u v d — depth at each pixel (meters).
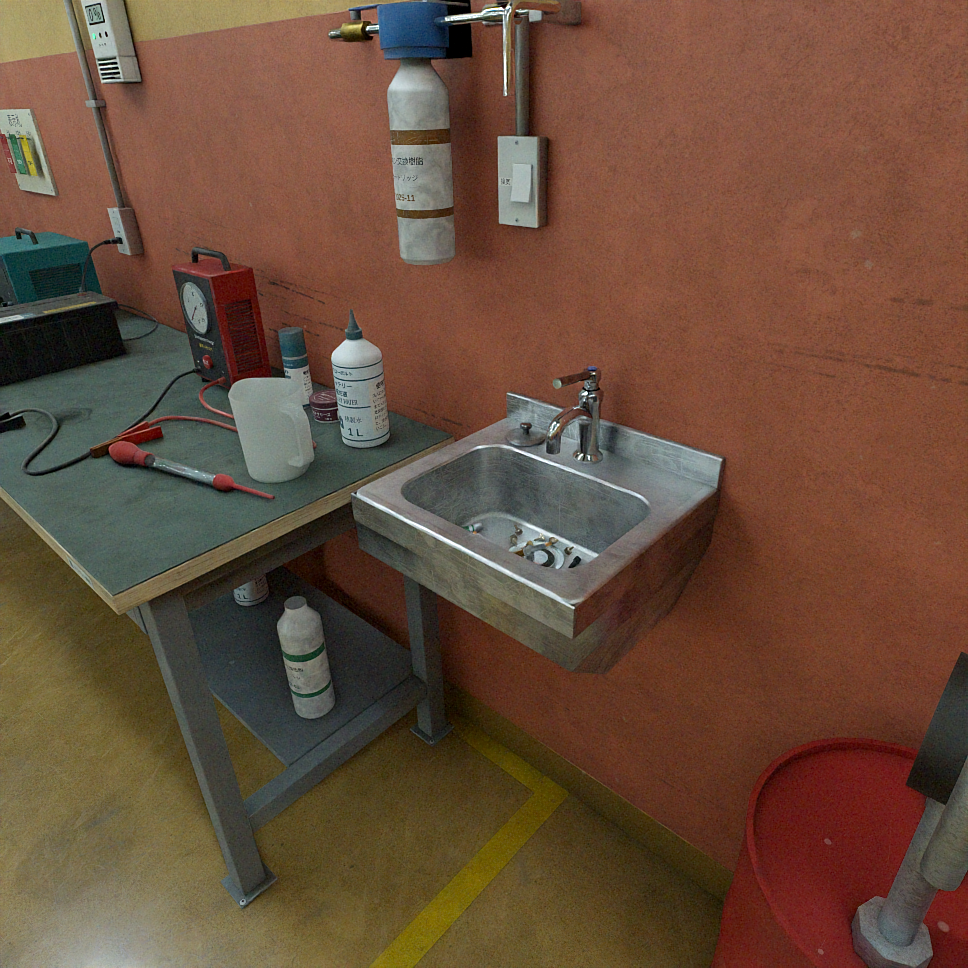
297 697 1.483
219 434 1.368
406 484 1.030
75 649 2.008
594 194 0.959
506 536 1.117
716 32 0.781
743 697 1.115
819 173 0.764
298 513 1.115
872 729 0.978
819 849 0.794
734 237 0.853
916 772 0.541
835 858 0.784
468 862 1.421
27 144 2.206
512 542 1.102
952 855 0.409
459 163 1.099
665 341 0.970
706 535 1.021
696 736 1.220
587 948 1.273
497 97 1.006
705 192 0.856
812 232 0.791
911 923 0.653
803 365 0.854
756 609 1.035
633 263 0.958
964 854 0.405
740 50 0.772
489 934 1.298
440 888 1.376
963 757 0.514
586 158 0.947
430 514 0.948
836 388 0.838
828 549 0.922
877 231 0.748
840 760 0.898
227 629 1.780
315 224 1.408
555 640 0.816
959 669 0.543
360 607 1.914
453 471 1.102
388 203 1.242
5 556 2.434
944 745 0.522
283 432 1.148
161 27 1.519
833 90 0.727
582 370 1.088
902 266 0.744
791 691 1.047
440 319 1.263
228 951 1.283
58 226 2.380
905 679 0.917
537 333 1.121
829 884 0.759
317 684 1.470
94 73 1.799
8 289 1.923
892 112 0.700
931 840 0.424
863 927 0.689
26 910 1.357
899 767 0.887
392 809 1.532
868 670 0.948
